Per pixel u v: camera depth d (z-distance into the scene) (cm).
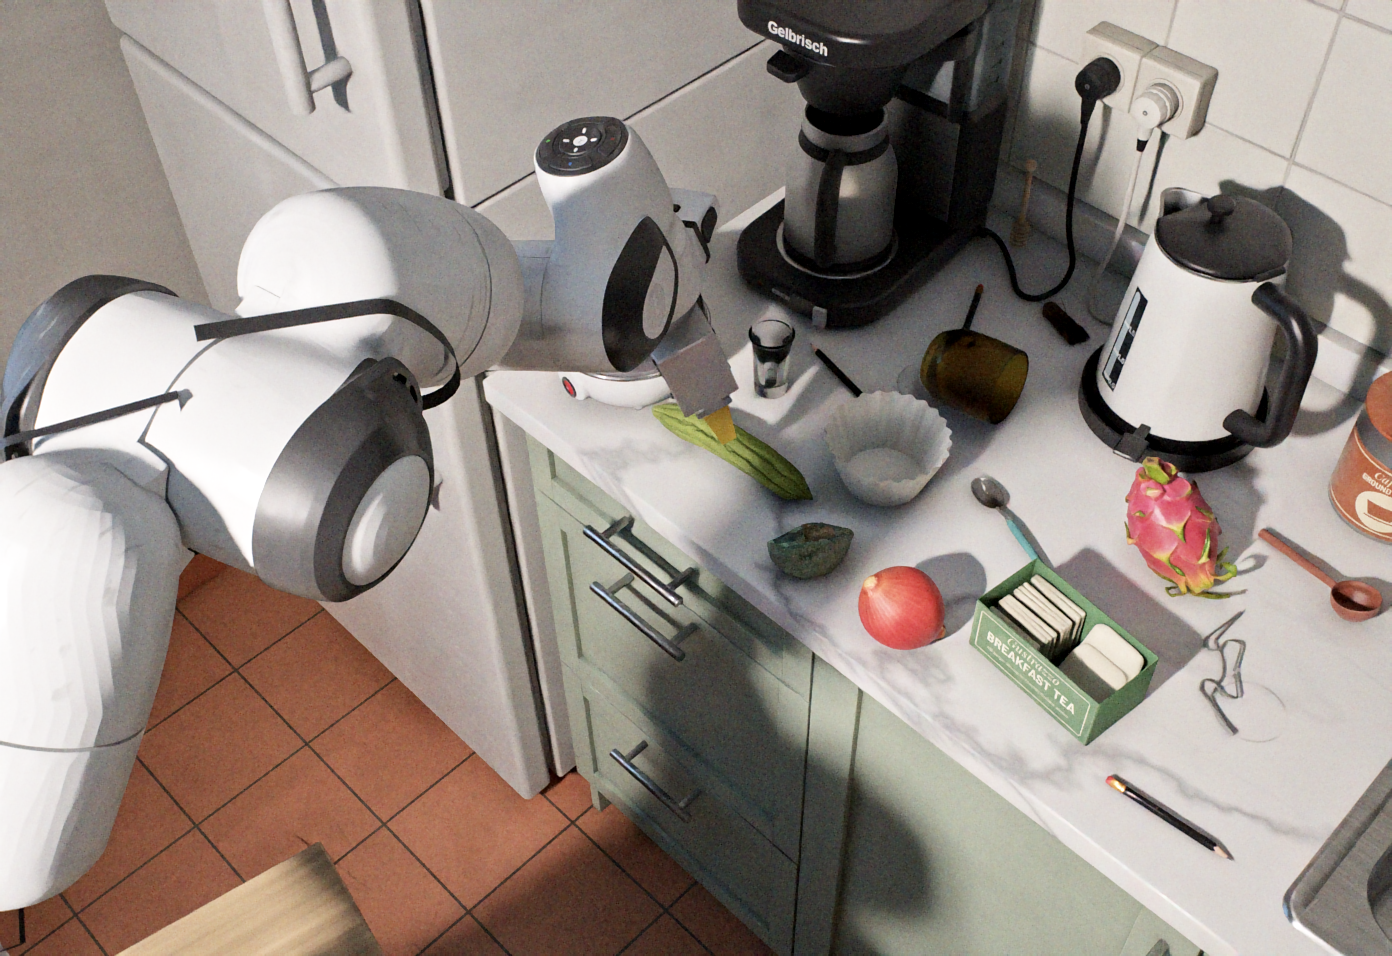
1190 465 138.4
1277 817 114.9
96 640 61.9
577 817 218.3
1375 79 127.5
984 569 132.0
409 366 76.1
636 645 169.4
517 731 201.6
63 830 64.3
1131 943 124.2
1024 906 136.1
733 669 153.8
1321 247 140.7
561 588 174.5
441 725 229.6
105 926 208.2
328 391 67.5
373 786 222.5
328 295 71.0
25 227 191.1
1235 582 130.5
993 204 166.7
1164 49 140.3
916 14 131.8
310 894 111.1
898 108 152.3
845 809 151.1
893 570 123.1
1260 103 136.9
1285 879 111.4
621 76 146.0
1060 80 152.3
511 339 84.5
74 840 65.1
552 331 102.4
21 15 175.9
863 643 126.8
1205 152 144.3
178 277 212.8
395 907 209.3
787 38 133.7
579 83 142.2
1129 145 150.5
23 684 60.9
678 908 208.4
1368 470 129.5
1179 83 138.1
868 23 130.9
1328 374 146.2
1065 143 156.4
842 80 136.0
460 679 204.8
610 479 140.6
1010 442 142.5
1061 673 117.1
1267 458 140.4
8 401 67.4
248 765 225.4
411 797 221.1
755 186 173.1
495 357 83.9
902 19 131.3
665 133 155.8
